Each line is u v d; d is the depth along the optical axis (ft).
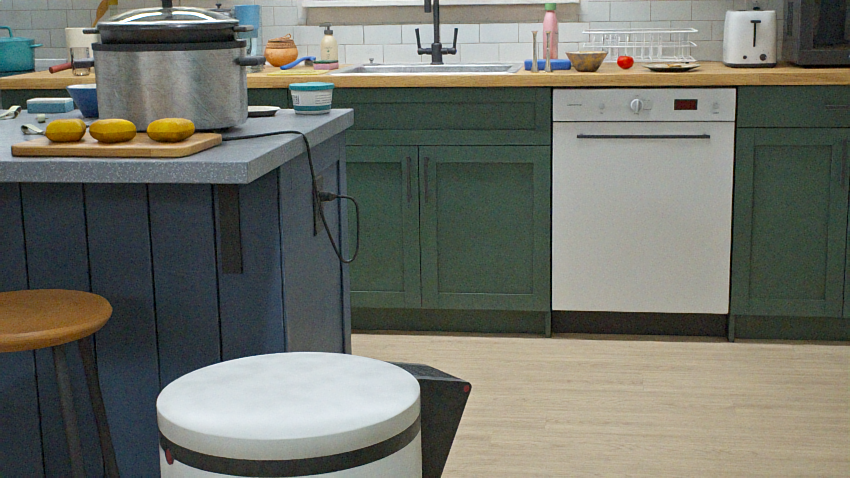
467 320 14.164
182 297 7.958
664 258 13.454
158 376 8.105
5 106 14.202
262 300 7.883
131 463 8.255
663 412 11.431
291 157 7.773
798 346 13.413
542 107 13.314
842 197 13.051
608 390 12.075
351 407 4.964
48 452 8.328
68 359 8.165
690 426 11.059
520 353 13.336
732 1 14.731
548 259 13.646
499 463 10.282
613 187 13.376
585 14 15.007
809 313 13.352
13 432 8.335
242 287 7.885
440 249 13.828
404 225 13.805
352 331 14.303
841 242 13.148
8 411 8.309
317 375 5.346
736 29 13.513
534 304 13.774
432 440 5.558
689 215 13.319
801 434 10.817
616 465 10.196
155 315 8.033
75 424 6.927
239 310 7.920
